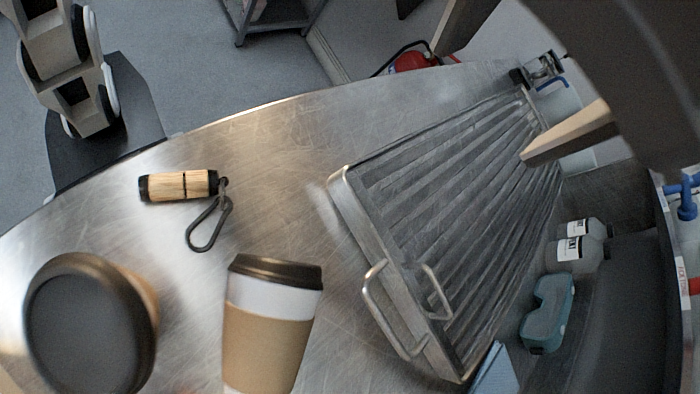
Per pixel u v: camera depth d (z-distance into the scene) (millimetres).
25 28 166
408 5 885
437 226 315
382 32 1100
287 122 246
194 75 1046
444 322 287
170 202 176
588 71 50
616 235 531
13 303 80
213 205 190
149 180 154
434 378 264
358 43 1223
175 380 143
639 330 291
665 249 267
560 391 304
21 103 531
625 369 254
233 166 209
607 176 507
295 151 243
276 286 145
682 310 122
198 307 169
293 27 1294
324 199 248
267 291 143
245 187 211
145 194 152
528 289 418
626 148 609
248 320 139
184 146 190
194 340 161
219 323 174
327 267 233
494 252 371
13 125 505
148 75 923
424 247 295
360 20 1144
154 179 157
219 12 1172
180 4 1051
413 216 258
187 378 148
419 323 238
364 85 311
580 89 658
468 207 311
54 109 364
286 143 240
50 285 56
